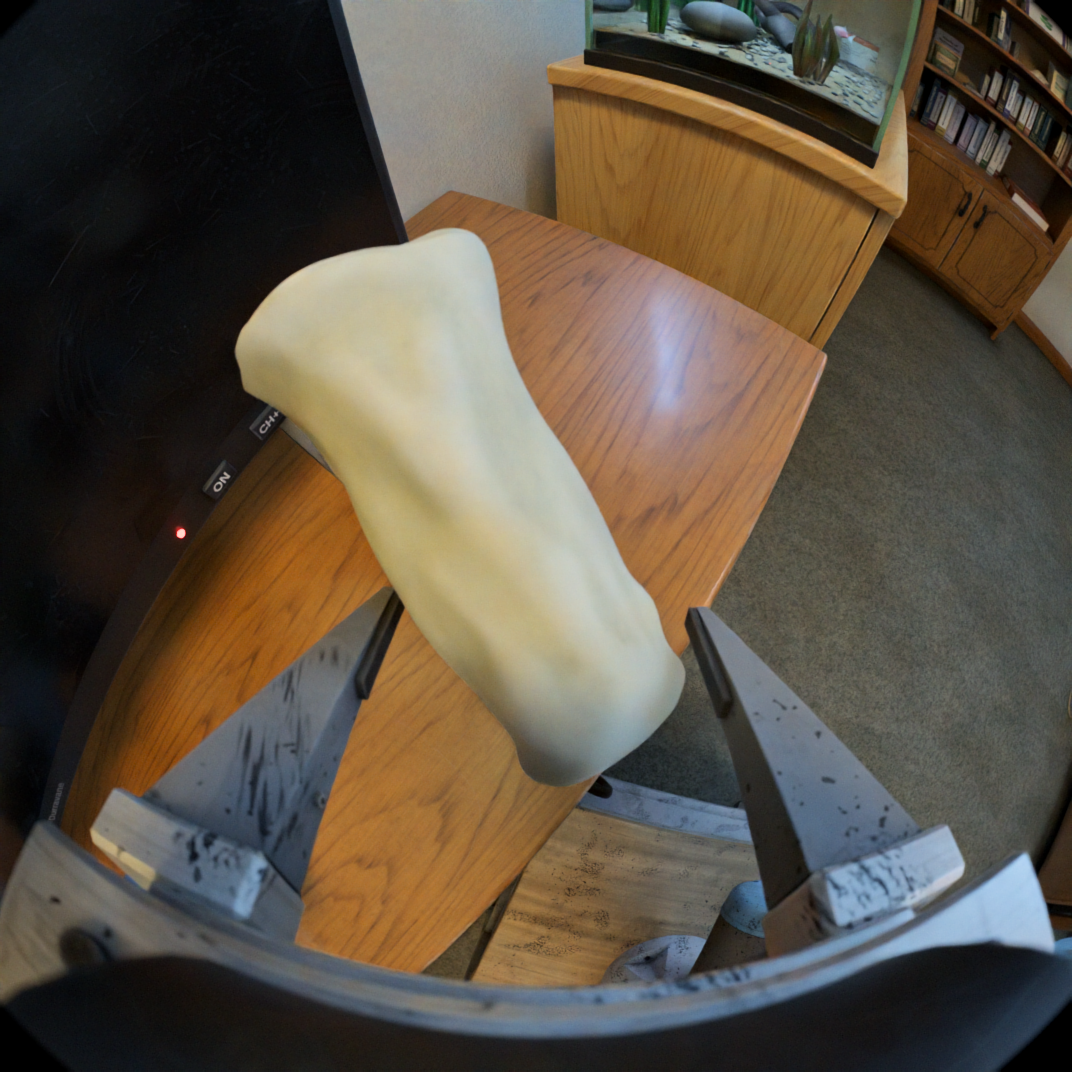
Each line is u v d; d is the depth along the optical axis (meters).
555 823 0.256
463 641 0.090
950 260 0.970
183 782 0.051
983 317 1.071
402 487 0.082
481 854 0.250
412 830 0.256
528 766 0.102
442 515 0.081
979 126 0.541
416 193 0.447
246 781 0.055
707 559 0.306
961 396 0.979
